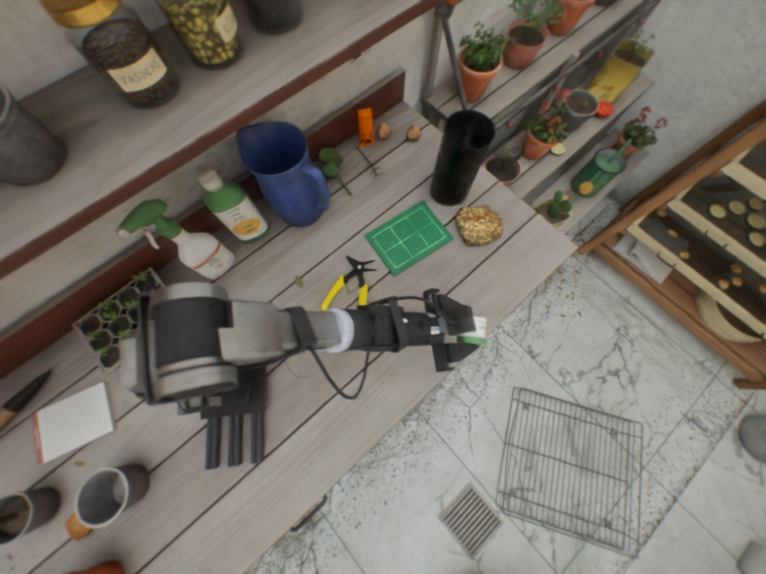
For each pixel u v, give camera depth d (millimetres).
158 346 247
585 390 1443
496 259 723
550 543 1262
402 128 844
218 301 278
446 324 485
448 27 700
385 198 776
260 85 388
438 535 1273
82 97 384
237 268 720
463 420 1407
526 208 764
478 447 1372
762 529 1272
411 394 632
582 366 1477
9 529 527
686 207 1133
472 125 636
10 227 328
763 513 1289
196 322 254
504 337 1522
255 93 384
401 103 871
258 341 281
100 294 656
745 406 1417
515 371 1472
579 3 899
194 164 611
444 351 516
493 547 1259
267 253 731
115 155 356
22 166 320
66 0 285
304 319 332
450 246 734
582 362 1482
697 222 1130
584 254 1655
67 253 570
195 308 258
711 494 1311
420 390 634
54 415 616
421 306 689
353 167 805
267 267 720
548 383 1454
